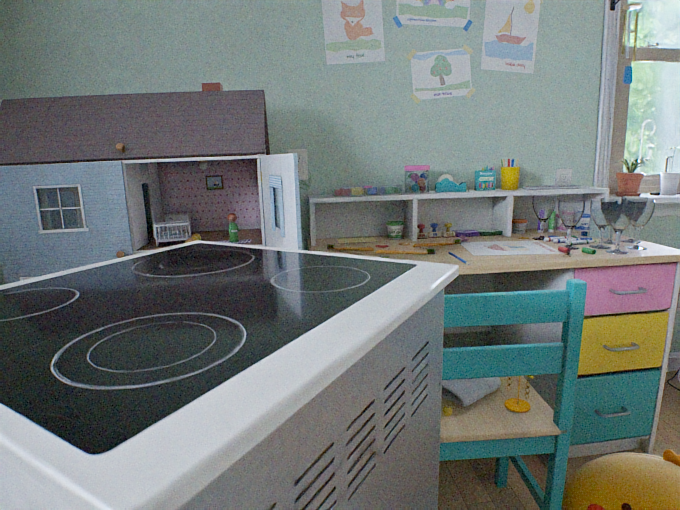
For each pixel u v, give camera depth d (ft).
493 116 5.638
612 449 4.960
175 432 0.962
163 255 2.820
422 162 5.669
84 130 4.235
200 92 4.547
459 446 3.257
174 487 0.805
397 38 5.316
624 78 5.278
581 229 5.630
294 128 5.417
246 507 1.116
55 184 4.086
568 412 3.205
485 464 4.889
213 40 5.109
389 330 1.608
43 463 0.862
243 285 2.095
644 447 4.925
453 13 5.318
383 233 5.696
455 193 5.236
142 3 4.942
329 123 5.448
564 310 3.061
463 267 4.045
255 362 1.296
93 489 0.789
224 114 4.428
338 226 5.616
